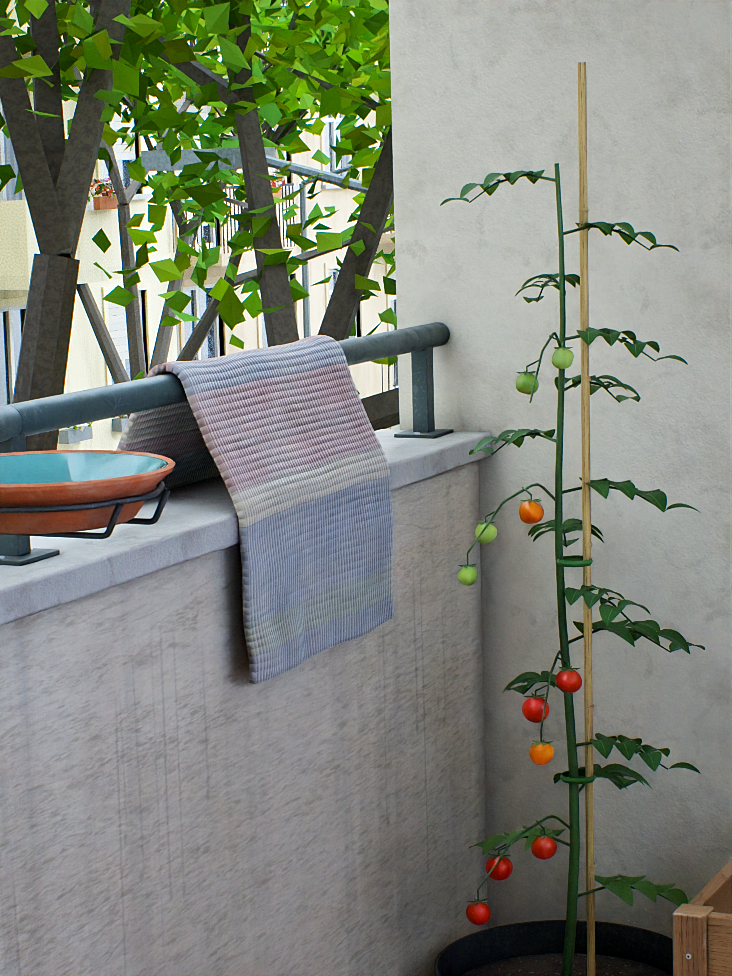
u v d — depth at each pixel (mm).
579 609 3187
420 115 3184
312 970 2782
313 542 2679
